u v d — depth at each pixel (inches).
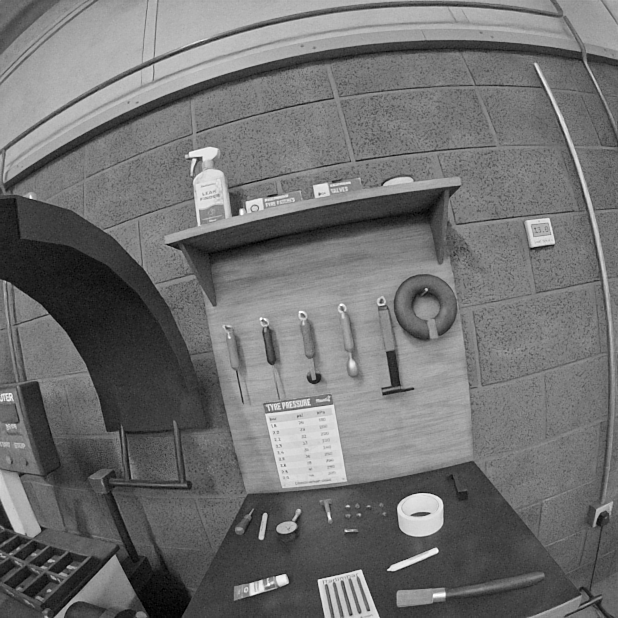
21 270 21.11
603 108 27.98
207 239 27.93
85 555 23.47
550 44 26.97
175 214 34.51
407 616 13.94
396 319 31.49
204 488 35.17
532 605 11.44
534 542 16.42
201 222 28.50
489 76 29.95
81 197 35.94
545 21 28.32
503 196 30.57
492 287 31.18
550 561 14.08
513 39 27.66
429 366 31.27
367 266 31.63
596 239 28.31
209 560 35.73
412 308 29.93
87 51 36.04
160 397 31.73
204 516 35.36
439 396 31.24
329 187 26.75
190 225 34.34
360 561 20.15
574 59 28.03
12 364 38.37
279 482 33.28
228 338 31.56
